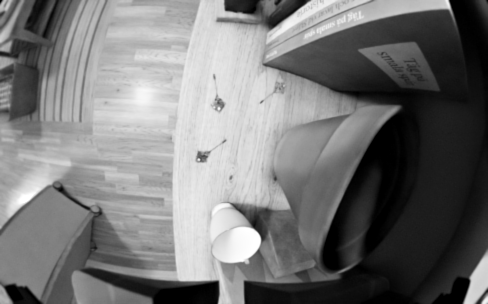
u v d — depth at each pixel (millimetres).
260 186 357
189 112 277
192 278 377
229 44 264
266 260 309
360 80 230
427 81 118
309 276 280
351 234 258
